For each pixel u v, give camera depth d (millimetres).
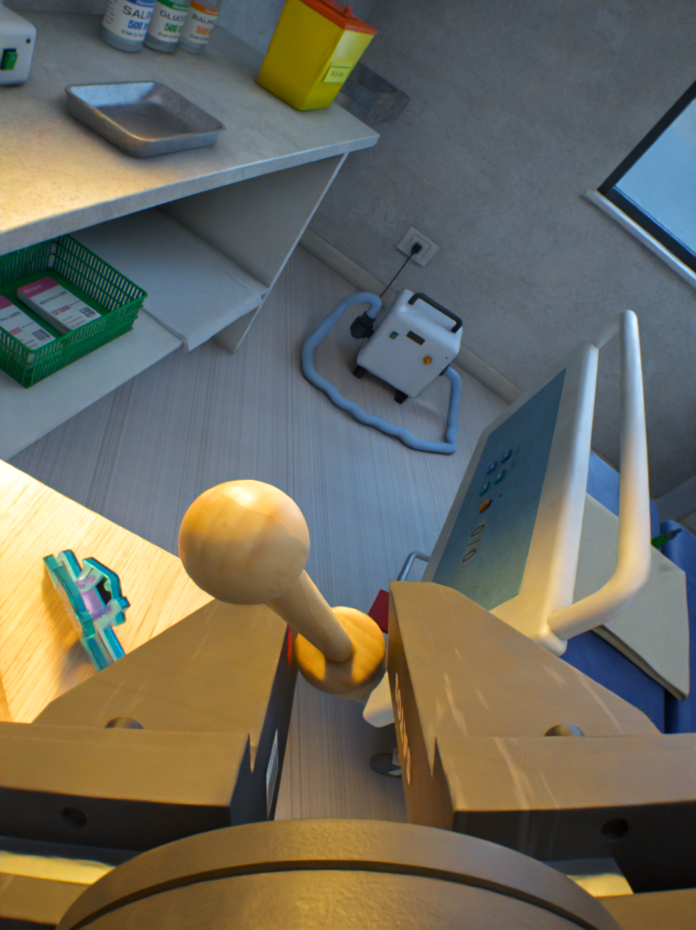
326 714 1359
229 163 877
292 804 1190
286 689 111
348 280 2728
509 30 1881
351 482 1896
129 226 1616
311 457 1876
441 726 77
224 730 77
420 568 1811
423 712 81
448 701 84
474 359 2703
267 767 82
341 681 120
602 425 2639
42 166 640
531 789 55
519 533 834
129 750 62
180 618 446
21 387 1121
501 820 53
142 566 456
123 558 452
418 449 2157
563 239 2240
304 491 1770
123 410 1619
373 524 1828
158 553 470
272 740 88
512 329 2554
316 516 1732
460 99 2087
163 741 64
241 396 1890
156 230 1668
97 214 662
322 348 2285
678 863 53
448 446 2221
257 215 1644
